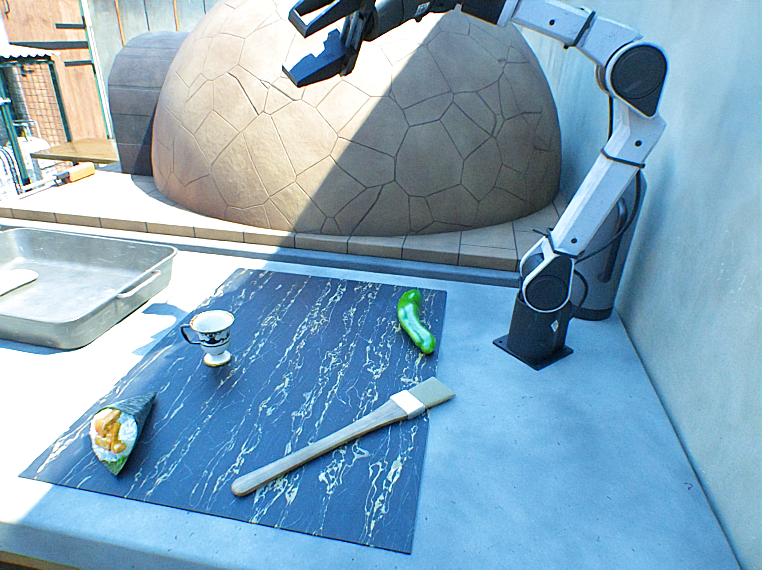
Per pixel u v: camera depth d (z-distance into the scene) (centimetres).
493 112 113.4
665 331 71.1
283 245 111.4
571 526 50.2
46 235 99.0
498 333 82.3
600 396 68.6
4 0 389.1
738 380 52.4
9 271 90.8
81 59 471.0
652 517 51.4
